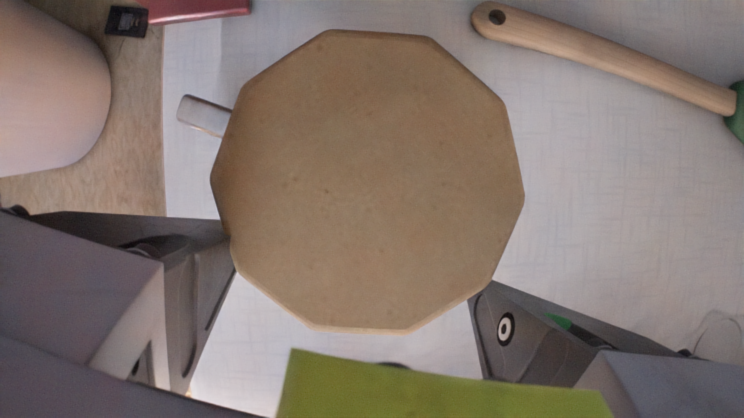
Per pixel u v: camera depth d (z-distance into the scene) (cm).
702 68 17.5
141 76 88.7
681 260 19.0
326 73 8.2
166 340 5.5
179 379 6.5
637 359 5.6
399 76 8.3
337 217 8.7
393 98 8.3
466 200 8.7
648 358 5.6
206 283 7.4
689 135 18.0
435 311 9.0
